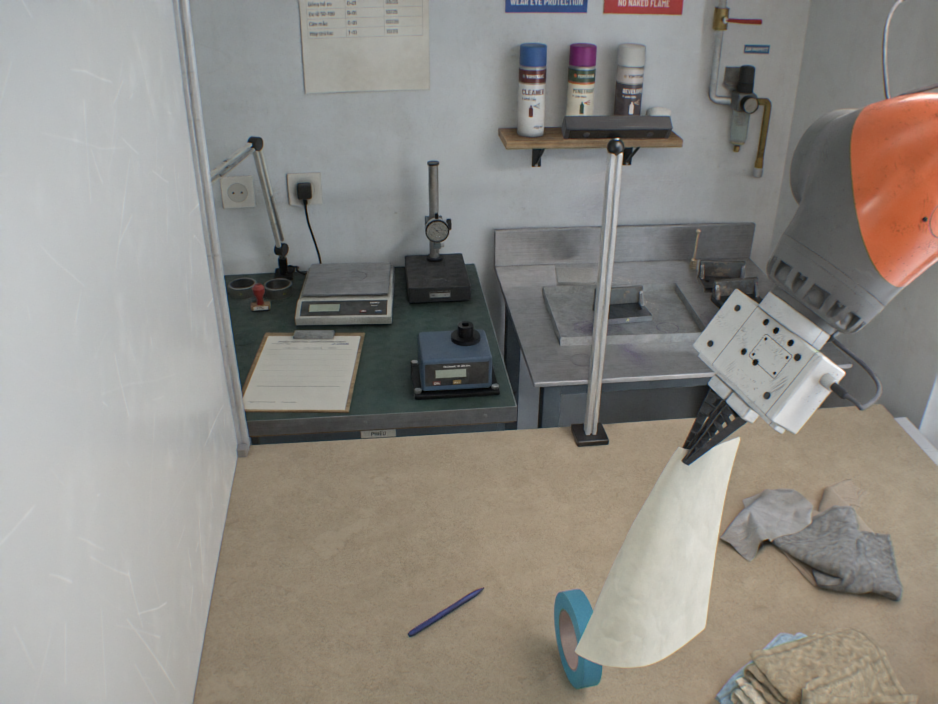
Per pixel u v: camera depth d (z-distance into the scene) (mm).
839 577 1209
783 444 1551
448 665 1111
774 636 1147
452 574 1262
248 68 1923
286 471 1478
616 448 1543
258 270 2186
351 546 1314
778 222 2257
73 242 733
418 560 1288
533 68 1905
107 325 821
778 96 2097
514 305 2010
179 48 1163
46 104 673
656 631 761
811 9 1978
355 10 1880
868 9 1737
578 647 799
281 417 1594
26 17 630
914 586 1222
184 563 1070
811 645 1043
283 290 2028
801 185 692
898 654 1109
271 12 1864
